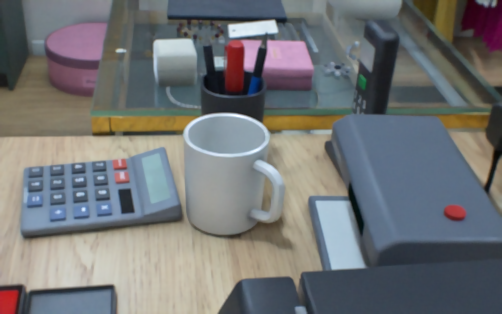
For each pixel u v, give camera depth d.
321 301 0.370
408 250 0.471
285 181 0.719
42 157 0.736
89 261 0.594
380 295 0.376
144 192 0.661
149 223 0.645
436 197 0.512
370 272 0.393
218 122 0.646
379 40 0.646
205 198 0.610
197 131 0.637
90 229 0.627
